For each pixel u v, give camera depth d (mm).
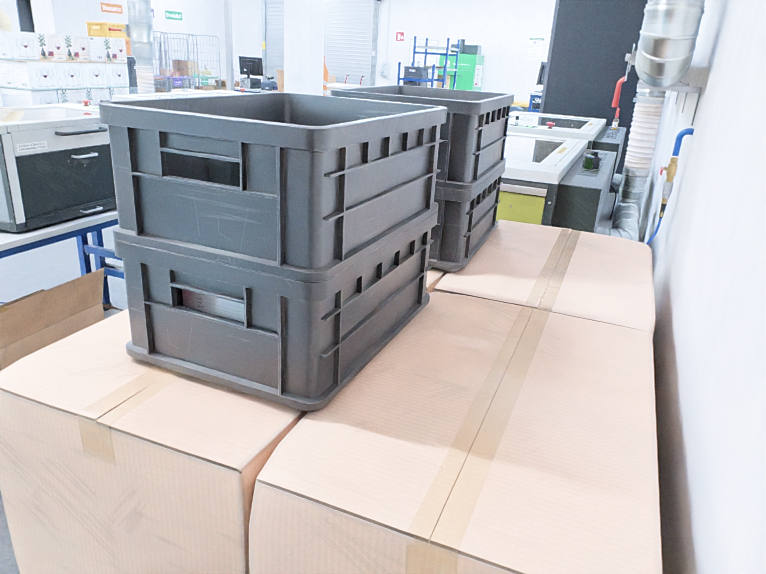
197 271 686
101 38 5931
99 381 741
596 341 933
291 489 581
